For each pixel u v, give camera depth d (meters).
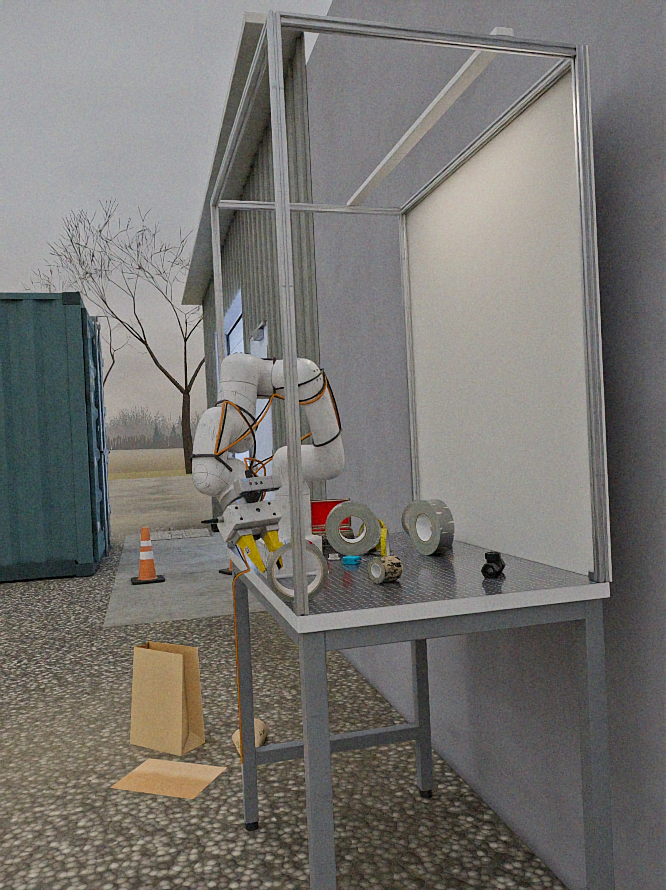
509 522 1.710
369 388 3.083
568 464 1.466
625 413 1.446
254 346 6.189
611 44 1.433
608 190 1.464
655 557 1.380
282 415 5.053
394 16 2.585
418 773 2.233
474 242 1.813
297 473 1.203
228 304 7.773
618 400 1.465
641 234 1.375
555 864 1.789
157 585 5.962
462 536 1.961
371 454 3.100
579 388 1.418
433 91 2.285
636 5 1.358
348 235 3.279
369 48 2.870
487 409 1.789
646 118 1.346
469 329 1.862
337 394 3.599
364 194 2.102
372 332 3.006
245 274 6.442
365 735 2.165
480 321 1.802
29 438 6.472
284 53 4.155
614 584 1.507
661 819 1.399
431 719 2.562
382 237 2.826
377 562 1.441
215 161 5.664
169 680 2.655
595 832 1.356
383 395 2.906
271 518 1.377
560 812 1.755
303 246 4.161
